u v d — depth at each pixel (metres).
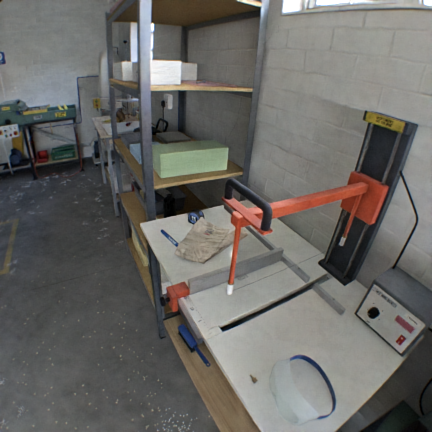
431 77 0.549
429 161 0.616
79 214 2.704
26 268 1.932
